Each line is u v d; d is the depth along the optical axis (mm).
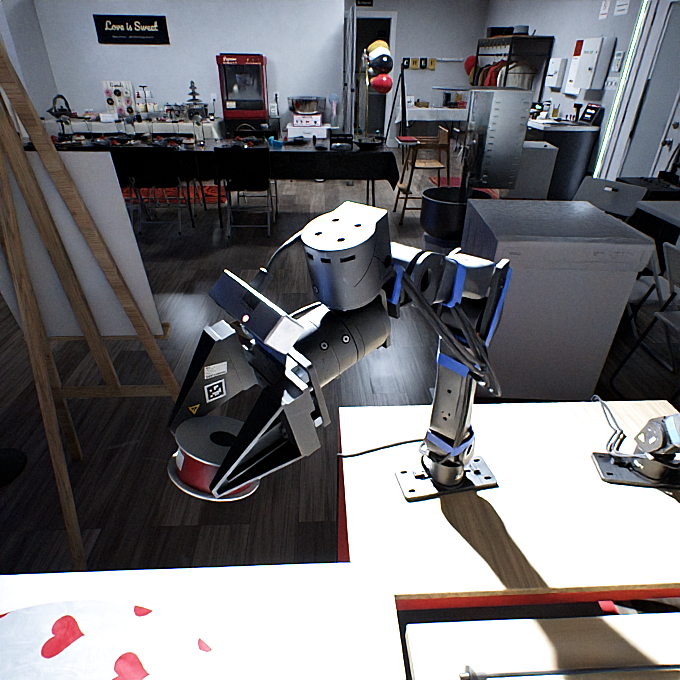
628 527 823
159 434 2124
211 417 426
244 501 1810
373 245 361
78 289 1429
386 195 5912
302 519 1742
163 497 1821
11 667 437
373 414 1076
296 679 438
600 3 4891
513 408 1101
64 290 1451
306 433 360
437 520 830
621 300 1988
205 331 407
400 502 863
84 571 1460
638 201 2917
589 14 5089
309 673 442
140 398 2346
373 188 4629
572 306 2012
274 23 5968
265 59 5988
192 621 481
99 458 1993
